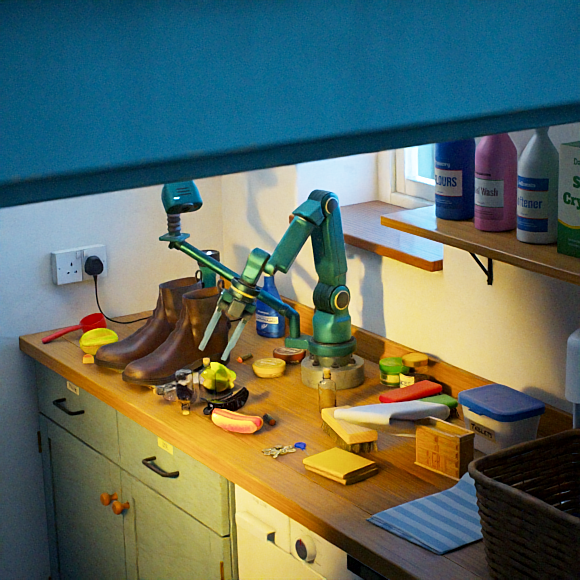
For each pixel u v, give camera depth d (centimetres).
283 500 297.7
